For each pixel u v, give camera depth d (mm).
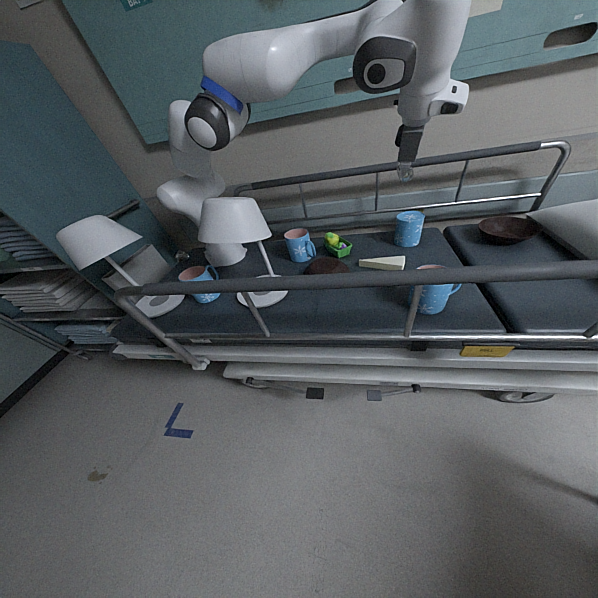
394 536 795
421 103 450
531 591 671
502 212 1032
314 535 828
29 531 973
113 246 627
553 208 807
